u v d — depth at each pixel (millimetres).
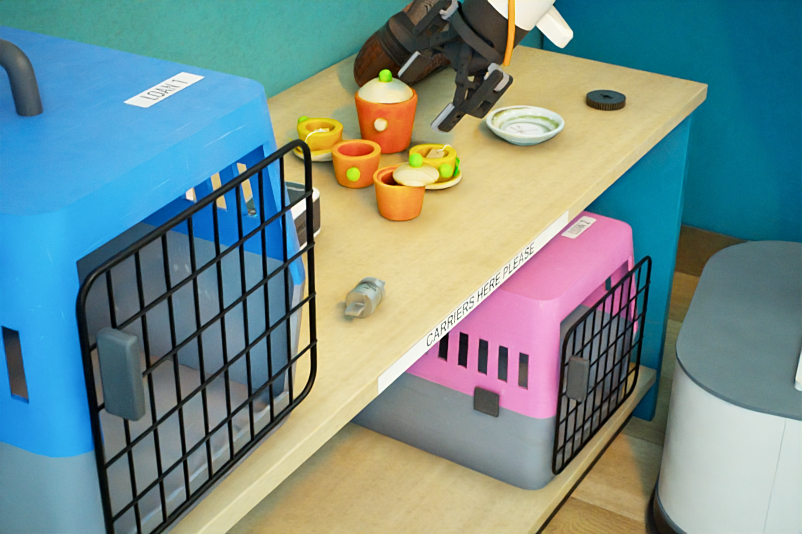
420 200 1420
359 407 1151
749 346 1716
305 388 1084
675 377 1724
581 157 1582
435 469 1801
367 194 1481
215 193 886
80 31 1405
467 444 1781
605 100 1716
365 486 1766
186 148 885
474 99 1413
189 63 1580
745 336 1738
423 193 1422
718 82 2303
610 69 1845
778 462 1628
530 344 1651
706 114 2342
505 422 1718
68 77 974
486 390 1705
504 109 1649
